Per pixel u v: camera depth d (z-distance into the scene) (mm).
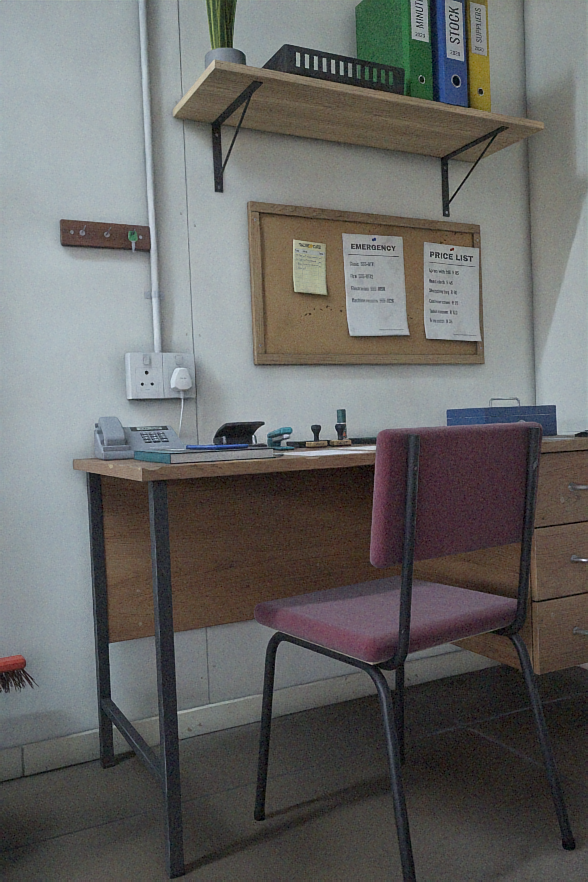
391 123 2086
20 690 1724
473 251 2417
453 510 1316
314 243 2164
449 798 1638
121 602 1870
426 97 2001
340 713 2140
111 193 1916
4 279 1803
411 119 2064
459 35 2030
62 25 1859
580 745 1872
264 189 2107
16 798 1718
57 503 1863
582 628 1853
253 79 1786
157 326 1952
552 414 2179
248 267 2088
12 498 1816
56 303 1858
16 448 1819
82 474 1890
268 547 2049
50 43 1846
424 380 2359
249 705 2087
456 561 2037
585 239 2349
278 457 1496
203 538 1965
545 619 1797
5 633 1811
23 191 1821
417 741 1934
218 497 1983
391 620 1374
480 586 1957
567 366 2437
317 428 1951
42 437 1846
